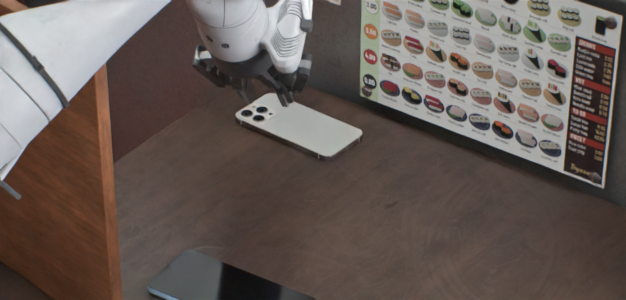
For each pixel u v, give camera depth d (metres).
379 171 2.055
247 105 2.174
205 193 2.018
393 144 2.102
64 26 1.390
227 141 2.107
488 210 1.991
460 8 2.015
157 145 2.100
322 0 2.158
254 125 2.121
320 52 2.199
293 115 2.139
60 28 1.389
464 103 2.074
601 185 2.006
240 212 1.987
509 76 2.016
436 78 2.083
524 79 2.005
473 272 1.897
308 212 1.987
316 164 2.067
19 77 1.379
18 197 1.415
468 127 2.087
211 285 1.862
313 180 2.040
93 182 1.702
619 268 1.903
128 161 2.071
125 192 2.019
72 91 1.415
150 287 1.860
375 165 2.065
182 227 1.963
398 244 1.938
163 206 1.997
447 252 1.926
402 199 2.009
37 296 1.861
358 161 2.072
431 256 1.920
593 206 1.998
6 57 1.378
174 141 2.107
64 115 1.693
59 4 1.413
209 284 1.864
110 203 1.709
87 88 1.644
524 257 1.919
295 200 2.007
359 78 2.179
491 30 2.002
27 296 1.861
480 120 2.071
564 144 2.012
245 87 2.044
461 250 1.929
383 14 2.089
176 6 2.318
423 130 2.128
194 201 2.005
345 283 1.880
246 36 1.869
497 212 1.988
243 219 1.976
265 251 1.927
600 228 1.963
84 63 1.404
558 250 1.929
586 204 2.001
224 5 1.813
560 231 1.958
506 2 1.971
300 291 1.869
